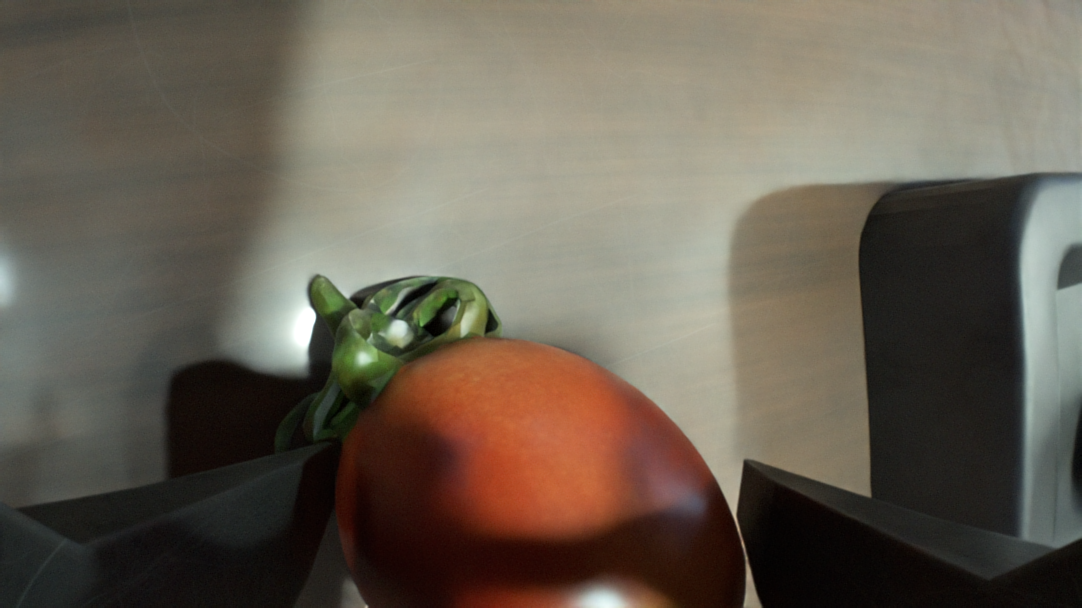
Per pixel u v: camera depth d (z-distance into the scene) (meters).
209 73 0.119
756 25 0.168
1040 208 0.138
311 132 0.126
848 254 0.181
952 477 0.158
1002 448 0.143
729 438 0.165
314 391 0.127
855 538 0.070
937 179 0.198
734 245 0.165
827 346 0.178
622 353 0.153
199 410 0.119
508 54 0.142
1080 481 0.173
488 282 0.141
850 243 0.181
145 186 0.115
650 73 0.155
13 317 0.105
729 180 0.164
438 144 0.136
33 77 0.106
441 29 0.136
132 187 0.114
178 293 0.118
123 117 0.113
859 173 0.183
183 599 0.064
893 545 0.063
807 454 0.175
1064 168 0.236
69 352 0.110
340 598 0.129
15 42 0.104
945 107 0.200
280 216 0.125
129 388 0.114
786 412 0.172
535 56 0.144
